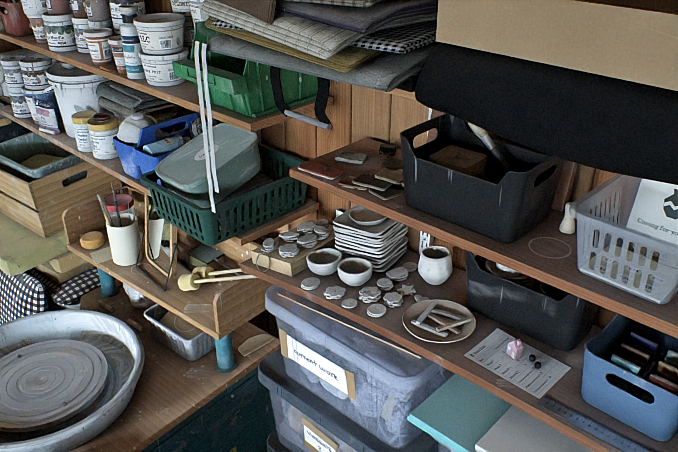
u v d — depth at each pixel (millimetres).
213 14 1128
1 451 1381
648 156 730
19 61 2051
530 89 813
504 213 1003
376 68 945
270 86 1358
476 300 1224
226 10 1100
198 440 1710
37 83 2066
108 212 1809
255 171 1561
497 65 842
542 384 1066
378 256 1370
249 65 1295
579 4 740
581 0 813
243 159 1513
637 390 1054
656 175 741
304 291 1345
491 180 1176
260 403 1889
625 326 1122
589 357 984
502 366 1104
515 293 1150
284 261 1399
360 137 1478
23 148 2230
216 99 1405
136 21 1478
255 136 1535
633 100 735
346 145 1399
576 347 1149
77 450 1483
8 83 2145
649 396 1013
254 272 1454
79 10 1778
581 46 756
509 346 1122
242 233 1498
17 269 1959
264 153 1688
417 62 952
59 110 2146
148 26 1465
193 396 1638
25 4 1867
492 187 997
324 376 1366
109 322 1787
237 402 1794
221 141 1552
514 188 972
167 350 1794
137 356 1645
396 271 1368
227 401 1757
